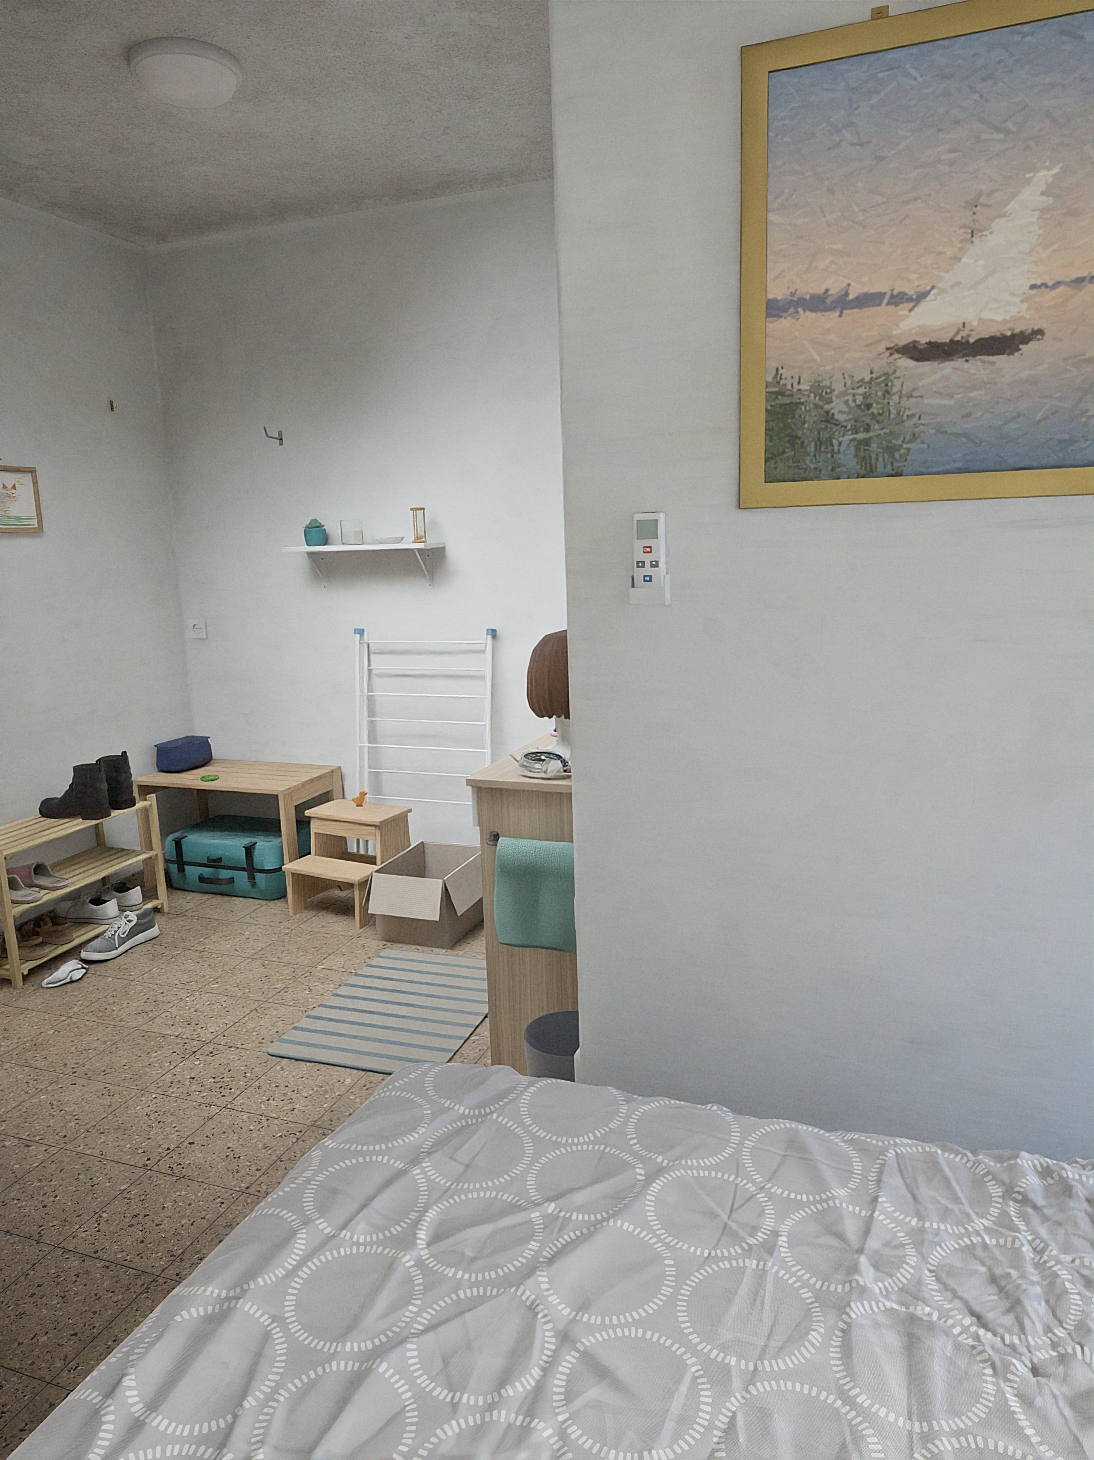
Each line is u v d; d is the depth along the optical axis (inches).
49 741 138.40
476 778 90.66
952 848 58.37
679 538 60.38
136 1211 79.57
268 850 146.14
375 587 148.68
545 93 104.68
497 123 111.86
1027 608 54.44
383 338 140.31
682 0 54.46
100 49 92.38
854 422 55.33
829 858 61.05
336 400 144.80
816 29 52.49
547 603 139.56
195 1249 75.03
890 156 52.16
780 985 63.81
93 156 117.38
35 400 134.05
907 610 56.63
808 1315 37.11
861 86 51.99
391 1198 44.27
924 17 50.04
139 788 152.01
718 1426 32.70
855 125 52.45
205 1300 38.26
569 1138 48.42
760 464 57.28
